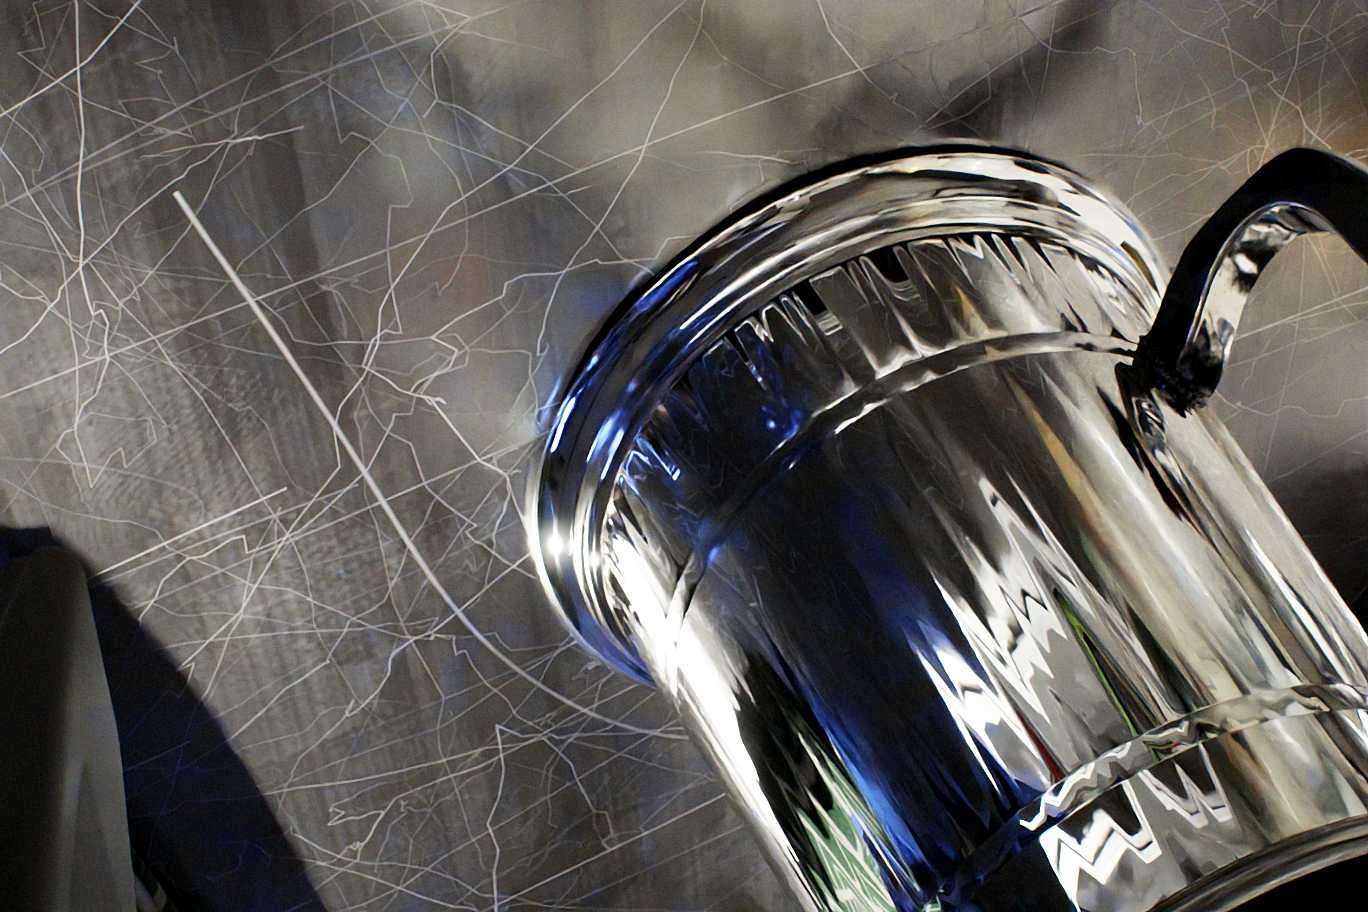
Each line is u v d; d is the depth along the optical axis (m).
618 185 0.292
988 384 0.282
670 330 0.303
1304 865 0.226
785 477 0.284
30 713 0.087
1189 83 0.315
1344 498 0.392
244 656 0.323
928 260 0.299
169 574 0.308
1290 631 0.256
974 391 0.281
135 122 0.261
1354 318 0.361
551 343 0.305
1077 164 0.317
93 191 0.265
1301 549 0.277
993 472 0.271
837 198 0.300
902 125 0.302
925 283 0.295
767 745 0.279
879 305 0.293
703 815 0.385
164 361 0.285
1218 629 0.253
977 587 0.262
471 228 0.288
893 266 0.298
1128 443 0.276
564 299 0.301
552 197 0.289
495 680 0.345
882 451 0.278
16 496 0.290
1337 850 0.227
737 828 0.391
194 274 0.278
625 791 0.374
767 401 0.291
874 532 0.273
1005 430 0.276
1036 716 0.249
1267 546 0.270
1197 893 0.226
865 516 0.274
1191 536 0.265
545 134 0.283
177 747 0.330
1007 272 0.299
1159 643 0.251
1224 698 0.245
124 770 0.330
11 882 0.078
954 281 0.296
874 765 0.261
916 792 0.255
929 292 0.294
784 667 0.276
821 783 0.268
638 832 0.382
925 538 0.269
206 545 0.307
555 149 0.285
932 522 0.269
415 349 0.298
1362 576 0.409
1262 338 0.356
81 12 0.249
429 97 0.273
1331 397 0.372
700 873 0.396
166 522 0.302
